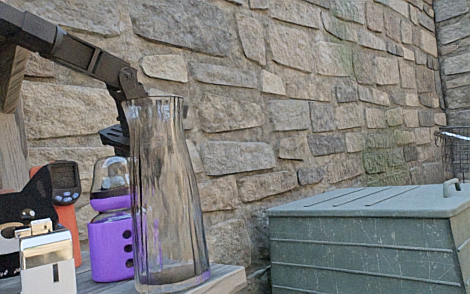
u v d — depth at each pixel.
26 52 0.702
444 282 0.939
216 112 1.281
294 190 1.595
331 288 1.130
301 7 1.788
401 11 2.867
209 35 1.300
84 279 0.495
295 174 1.615
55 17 0.918
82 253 0.674
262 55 1.512
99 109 0.967
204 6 1.302
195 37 1.249
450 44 3.441
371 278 1.054
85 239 0.908
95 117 0.958
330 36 1.999
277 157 1.531
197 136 1.216
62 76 0.918
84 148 0.929
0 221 0.444
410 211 0.975
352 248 1.087
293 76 1.690
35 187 0.463
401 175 2.528
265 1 1.563
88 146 0.943
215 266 0.468
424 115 3.026
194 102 1.223
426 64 3.237
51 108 0.881
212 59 1.310
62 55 0.519
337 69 2.005
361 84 2.228
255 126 1.440
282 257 1.241
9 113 0.756
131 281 0.454
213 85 1.299
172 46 1.179
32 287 0.296
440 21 3.475
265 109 1.507
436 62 3.423
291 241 1.214
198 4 1.281
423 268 0.971
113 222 0.459
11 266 0.446
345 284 1.102
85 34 0.974
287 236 1.228
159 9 1.148
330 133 1.888
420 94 3.040
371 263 1.053
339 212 1.097
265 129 1.492
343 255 1.105
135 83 0.585
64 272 0.306
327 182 1.811
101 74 0.552
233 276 0.436
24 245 0.298
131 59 1.065
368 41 2.337
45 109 0.872
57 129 0.889
